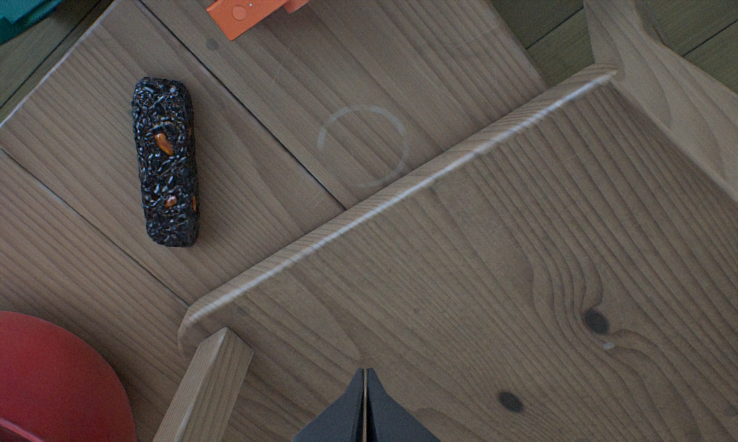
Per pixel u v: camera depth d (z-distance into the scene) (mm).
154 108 427
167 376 585
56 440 422
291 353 522
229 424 612
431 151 454
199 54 429
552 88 418
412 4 404
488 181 431
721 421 530
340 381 534
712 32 1131
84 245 516
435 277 474
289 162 466
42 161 479
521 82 425
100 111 455
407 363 519
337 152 459
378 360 520
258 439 620
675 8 1114
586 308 480
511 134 414
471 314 490
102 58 435
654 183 424
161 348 567
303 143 458
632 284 466
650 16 739
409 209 446
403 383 531
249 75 434
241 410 601
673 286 465
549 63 1177
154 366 579
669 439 544
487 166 426
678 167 418
